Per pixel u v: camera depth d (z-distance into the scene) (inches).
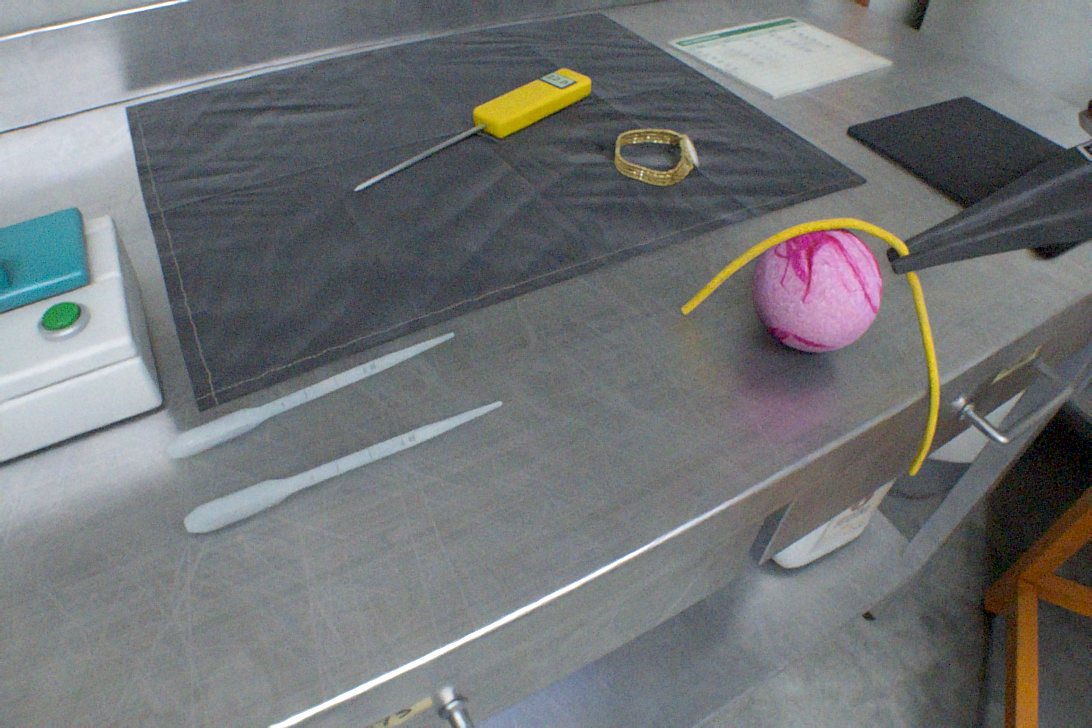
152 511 11.89
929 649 45.69
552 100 22.22
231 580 11.07
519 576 11.39
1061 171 12.54
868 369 15.07
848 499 19.65
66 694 9.51
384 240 17.71
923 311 14.32
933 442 21.06
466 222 18.31
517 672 14.72
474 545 11.77
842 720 42.31
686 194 19.76
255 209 18.61
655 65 26.47
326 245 17.51
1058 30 29.97
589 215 18.79
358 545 11.67
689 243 18.13
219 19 23.48
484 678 13.97
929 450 21.41
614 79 25.31
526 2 29.15
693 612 39.60
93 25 21.43
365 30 26.52
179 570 11.12
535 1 29.32
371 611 10.84
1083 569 50.07
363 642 10.47
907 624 47.07
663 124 22.84
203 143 21.23
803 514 18.07
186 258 17.01
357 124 22.19
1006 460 33.48
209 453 12.87
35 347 11.94
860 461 17.81
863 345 15.62
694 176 20.47
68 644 10.06
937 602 48.27
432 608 10.93
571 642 15.15
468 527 12.02
